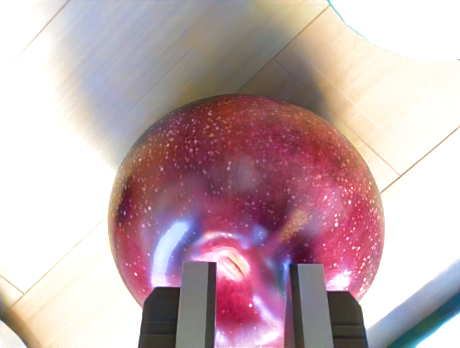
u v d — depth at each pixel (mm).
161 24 246
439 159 256
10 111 261
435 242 267
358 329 198
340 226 218
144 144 227
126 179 227
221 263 227
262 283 225
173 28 247
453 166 257
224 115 222
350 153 226
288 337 206
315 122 226
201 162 216
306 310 196
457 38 139
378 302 277
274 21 244
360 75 248
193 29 246
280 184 214
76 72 254
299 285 203
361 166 227
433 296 275
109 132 261
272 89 252
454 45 140
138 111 257
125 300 284
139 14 246
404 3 138
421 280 273
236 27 245
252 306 229
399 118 252
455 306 269
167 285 227
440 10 138
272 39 246
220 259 226
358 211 221
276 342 236
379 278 274
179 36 247
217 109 224
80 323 289
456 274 271
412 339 274
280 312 227
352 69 247
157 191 219
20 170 268
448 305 272
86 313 287
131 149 233
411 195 261
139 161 225
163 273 225
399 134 254
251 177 214
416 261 270
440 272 271
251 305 229
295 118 224
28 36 251
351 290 226
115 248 232
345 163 222
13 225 276
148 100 256
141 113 258
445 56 141
